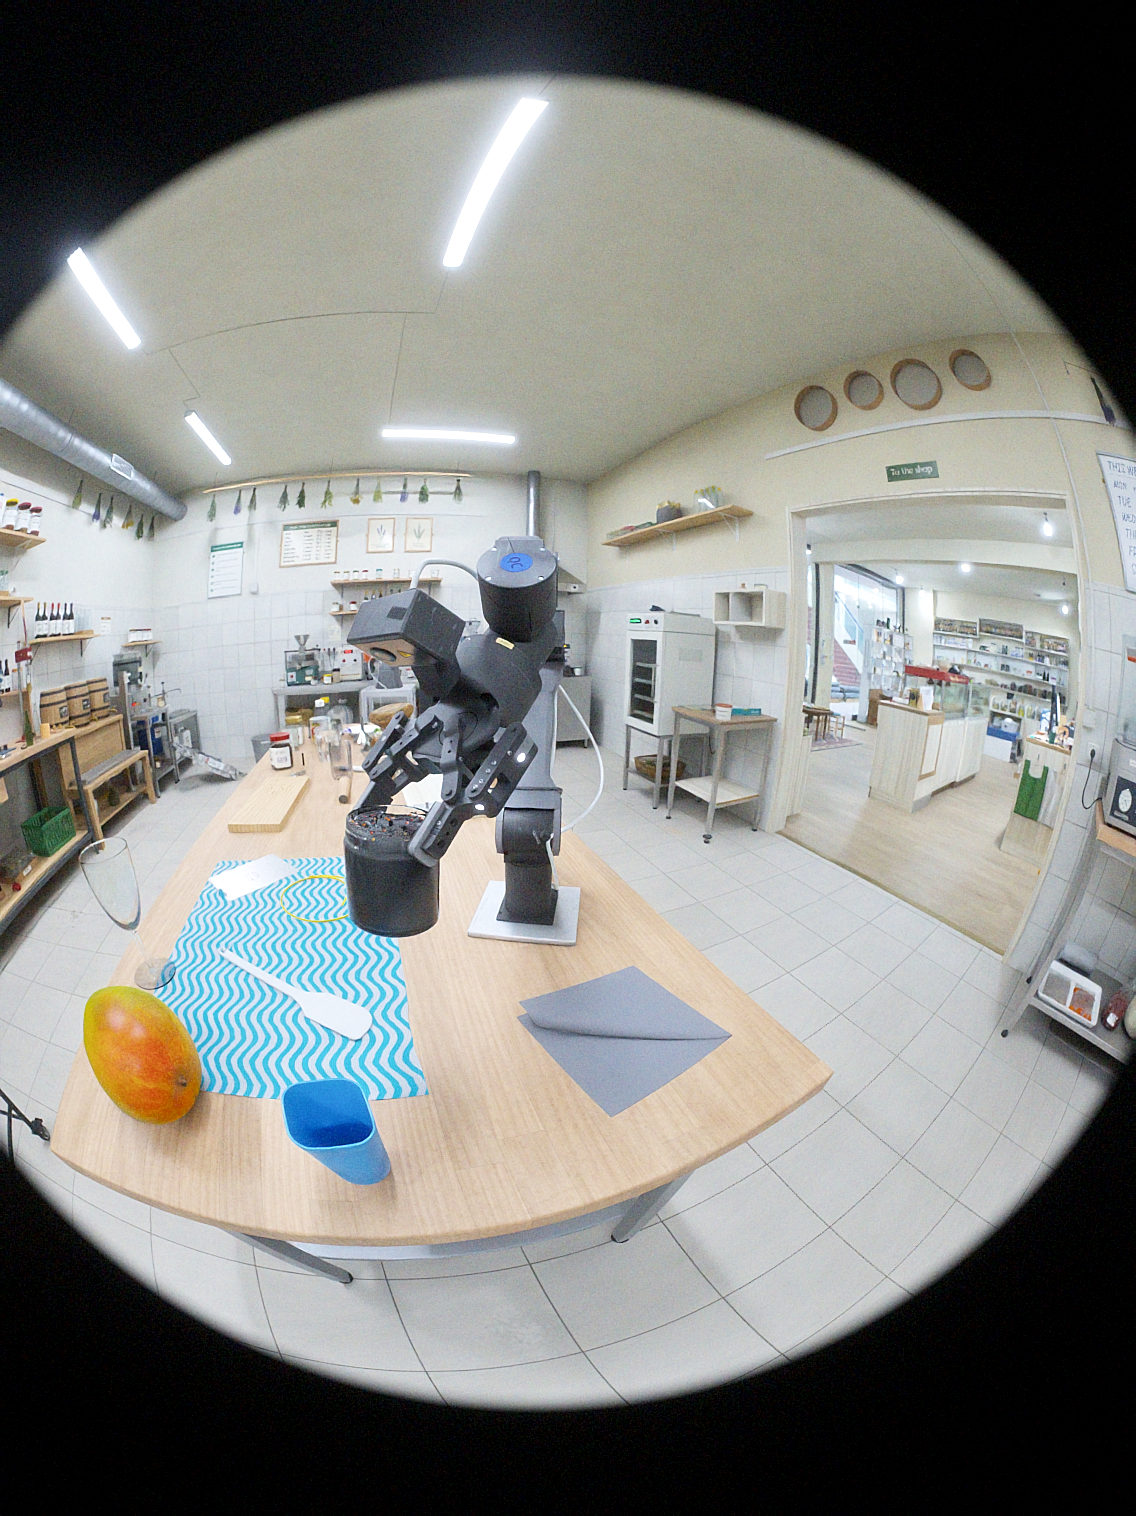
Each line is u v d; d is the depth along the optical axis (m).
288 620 4.343
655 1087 0.326
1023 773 1.875
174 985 0.367
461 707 0.341
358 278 1.178
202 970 0.411
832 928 1.741
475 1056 0.372
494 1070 0.355
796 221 0.523
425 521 4.581
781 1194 0.555
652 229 0.879
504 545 0.333
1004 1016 0.764
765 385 2.143
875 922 1.707
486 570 0.317
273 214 0.473
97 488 1.997
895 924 1.647
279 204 0.421
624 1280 0.392
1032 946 0.904
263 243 0.649
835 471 1.952
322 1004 0.408
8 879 0.995
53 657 1.894
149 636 3.507
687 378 2.307
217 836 0.788
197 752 3.636
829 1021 1.179
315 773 1.248
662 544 3.828
